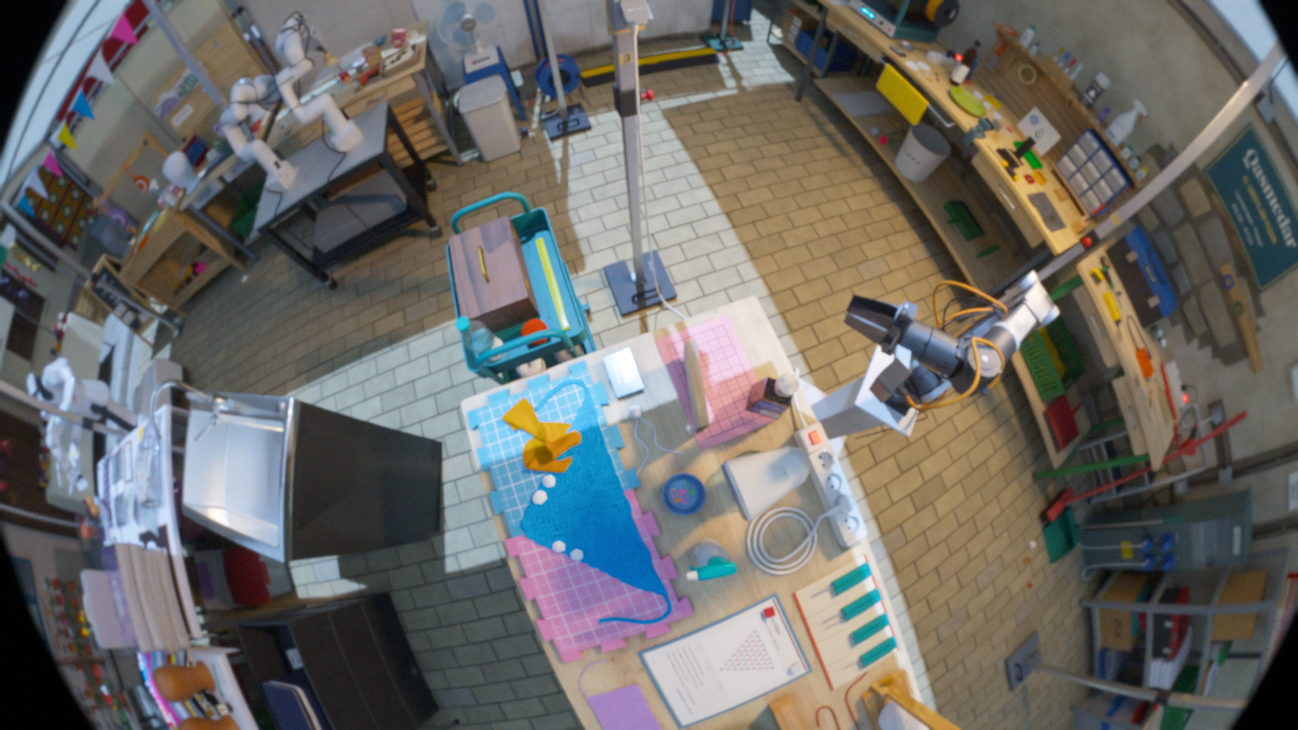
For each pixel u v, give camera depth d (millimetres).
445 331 1717
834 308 1788
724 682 658
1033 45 1015
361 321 1727
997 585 1314
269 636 768
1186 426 764
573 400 855
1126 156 799
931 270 1882
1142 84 618
